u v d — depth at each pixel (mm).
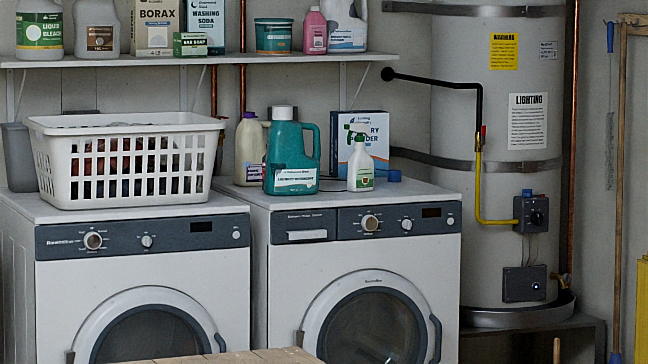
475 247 5786
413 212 5351
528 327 5768
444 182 5839
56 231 4892
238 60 5561
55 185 4975
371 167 5432
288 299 5224
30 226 4925
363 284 5267
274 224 5165
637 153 5699
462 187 5782
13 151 5305
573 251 6124
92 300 4971
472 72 5709
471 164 5749
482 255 5781
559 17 5766
